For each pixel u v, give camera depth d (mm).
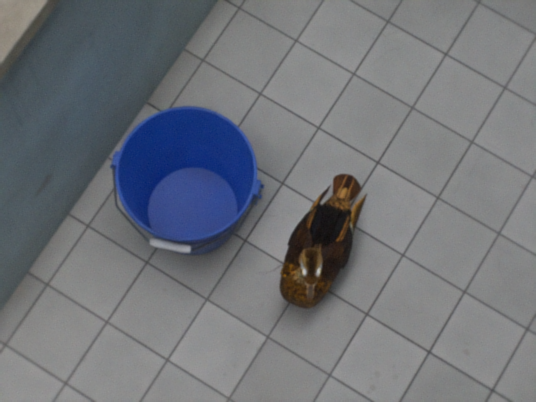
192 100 2830
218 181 2771
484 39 2888
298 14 2897
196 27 2862
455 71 2863
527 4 2916
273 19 2892
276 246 2734
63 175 2576
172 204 2754
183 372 2649
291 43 2876
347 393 2642
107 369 2648
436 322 2691
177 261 2719
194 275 2711
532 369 2665
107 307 2687
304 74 2854
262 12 2897
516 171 2795
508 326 2691
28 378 2639
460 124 2825
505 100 2844
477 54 2876
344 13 2900
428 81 2854
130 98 2703
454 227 2754
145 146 2607
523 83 2858
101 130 2642
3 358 2650
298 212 2757
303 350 2668
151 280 2706
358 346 2672
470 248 2741
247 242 2735
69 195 2682
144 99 2799
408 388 2648
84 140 2577
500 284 2718
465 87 2852
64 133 2445
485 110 2836
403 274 2721
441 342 2678
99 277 2706
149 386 2639
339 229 2593
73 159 2578
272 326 2681
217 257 2724
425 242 2743
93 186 2766
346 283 2712
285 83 2846
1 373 2641
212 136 2632
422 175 2788
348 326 2685
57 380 2639
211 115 2553
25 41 1975
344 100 2837
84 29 2247
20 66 2078
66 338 2665
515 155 2806
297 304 2586
